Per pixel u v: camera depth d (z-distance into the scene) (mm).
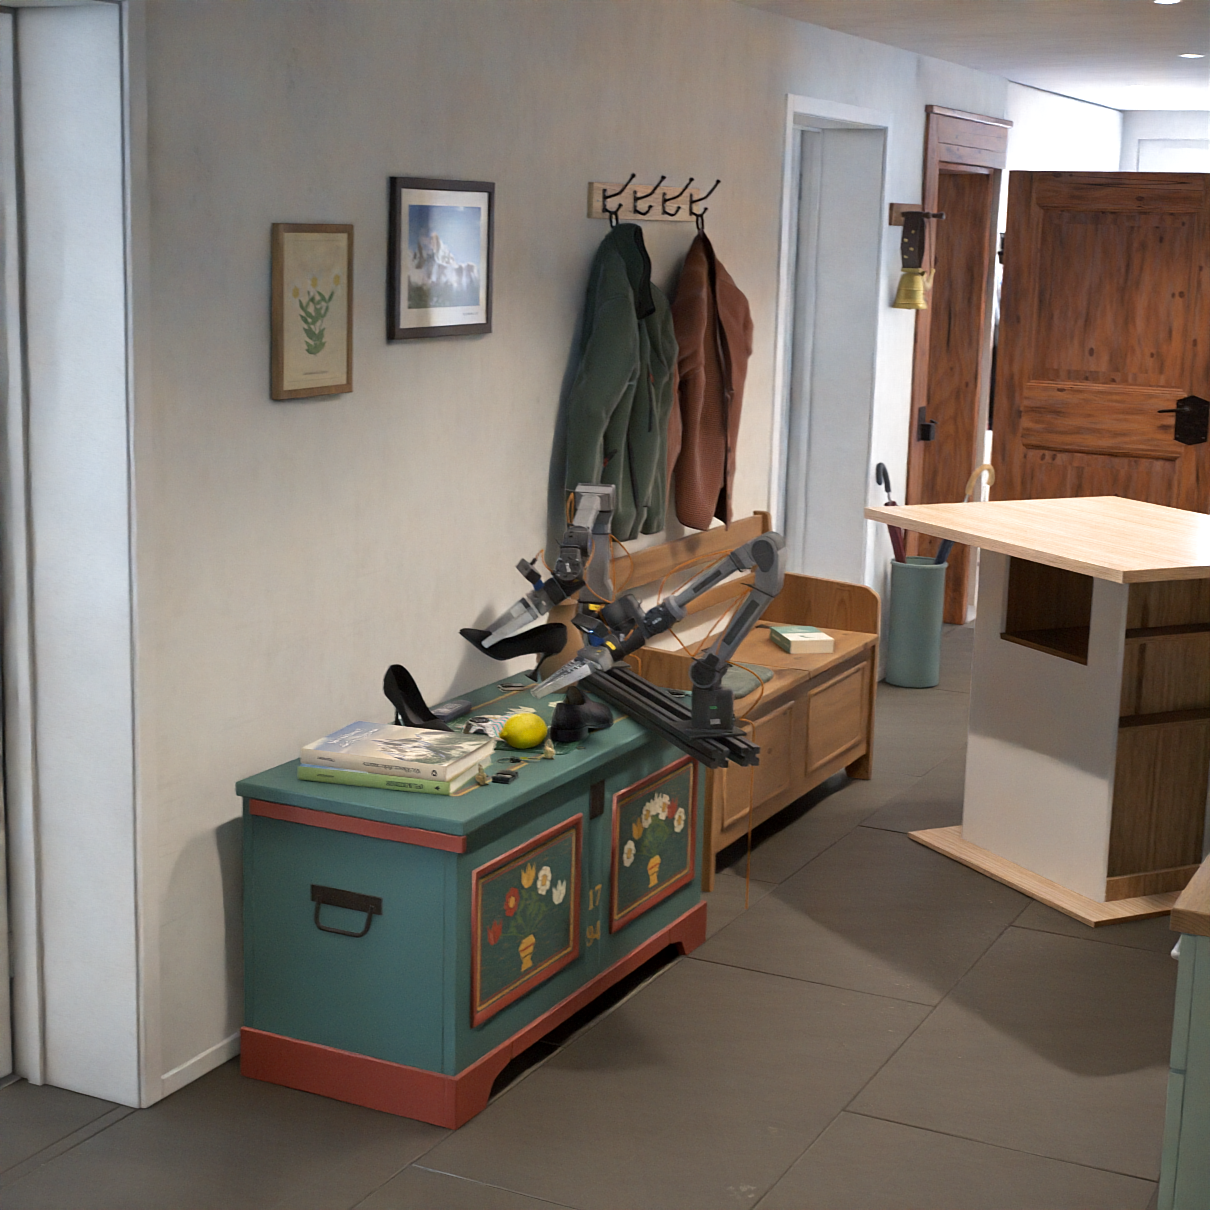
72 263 3565
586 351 4986
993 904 5103
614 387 4941
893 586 7472
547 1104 3881
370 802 3741
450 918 3702
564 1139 3735
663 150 5426
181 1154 3634
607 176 5146
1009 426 8473
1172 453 8191
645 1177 3596
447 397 4551
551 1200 3502
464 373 4607
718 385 5599
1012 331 8405
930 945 4799
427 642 4587
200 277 3712
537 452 4966
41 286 3605
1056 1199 3555
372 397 4273
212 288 3747
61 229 3565
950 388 8549
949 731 6848
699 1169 3632
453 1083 3742
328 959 3843
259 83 3808
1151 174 8058
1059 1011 4412
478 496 4726
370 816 3725
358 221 4155
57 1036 3874
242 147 3782
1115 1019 4376
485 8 4518
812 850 5505
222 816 3952
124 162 3491
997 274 8716
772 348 6287
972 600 8715
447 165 4444
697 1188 3560
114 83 3464
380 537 4361
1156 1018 4388
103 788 3724
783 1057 4130
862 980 4564
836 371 7220
